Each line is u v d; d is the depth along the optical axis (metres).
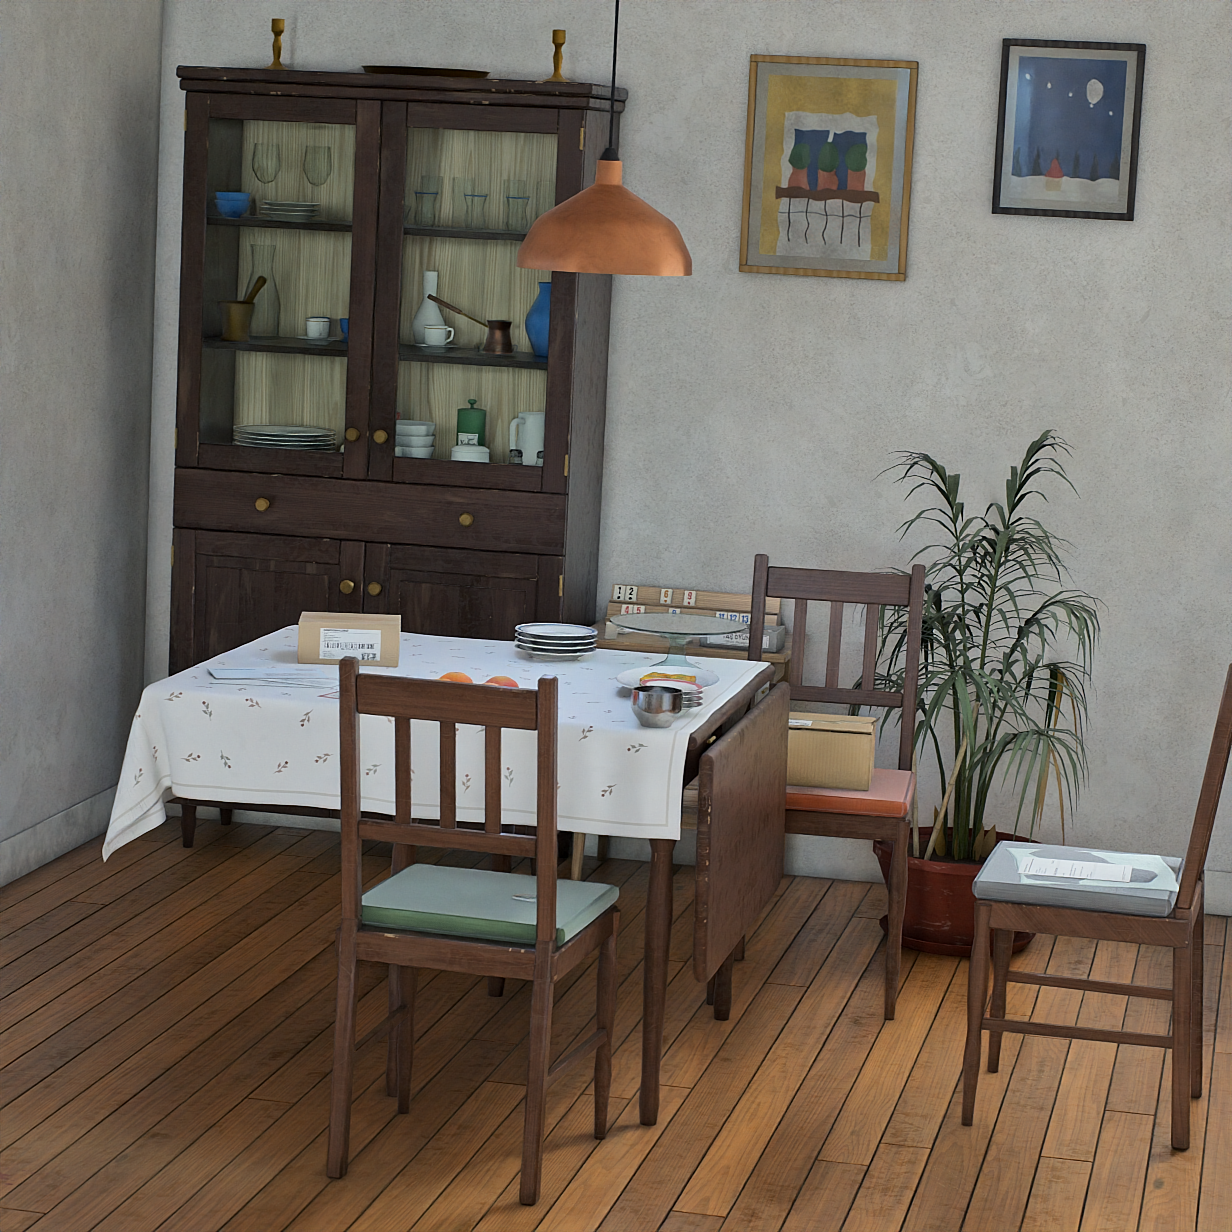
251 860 7.854
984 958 5.885
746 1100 6.036
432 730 5.770
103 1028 6.307
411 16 7.914
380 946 5.408
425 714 5.282
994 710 7.293
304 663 6.263
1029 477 7.201
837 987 6.907
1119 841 7.805
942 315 7.729
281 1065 6.115
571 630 6.535
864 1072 6.263
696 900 5.721
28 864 7.592
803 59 7.698
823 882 7.922
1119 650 7.744
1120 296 7.632
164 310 8.153
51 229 7.439
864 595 6.974
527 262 5.976
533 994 5.339
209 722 5.868
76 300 7.628
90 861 7.755
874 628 6.974
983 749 7.311
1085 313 7.655
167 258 8.133
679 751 5.675
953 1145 5.817
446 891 5.575
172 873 7.672
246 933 7.124
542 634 6.406
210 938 7.063
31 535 7.467
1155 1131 5.964
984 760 7.314
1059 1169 5.706
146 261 8.074
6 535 7.319
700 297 7.851
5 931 7.034
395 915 5.430
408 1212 5.303
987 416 7.738
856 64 7.672
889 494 7.814
